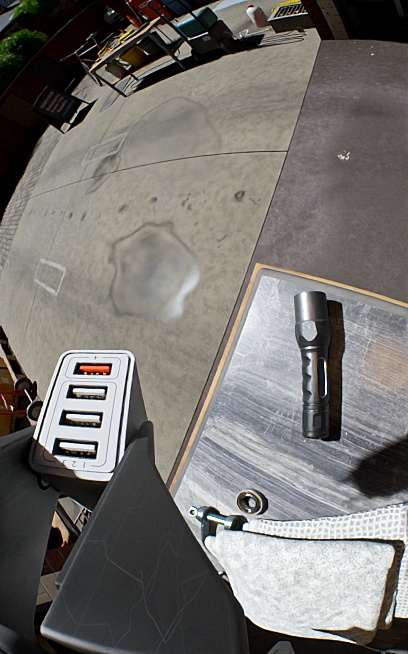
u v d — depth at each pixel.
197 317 1.279
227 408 0.286
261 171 1.202
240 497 0.249
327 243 0.973
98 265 1.881
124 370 0.086
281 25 1.199
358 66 0.908
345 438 0.211
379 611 0.102
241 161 1.285
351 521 0.173
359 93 0.913
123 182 1.932
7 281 3.598
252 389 0.274
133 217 1.736
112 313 1.672
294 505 0.223
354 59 0.920
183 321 1.324
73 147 3.096
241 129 1.326
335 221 0.962
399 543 0.135
